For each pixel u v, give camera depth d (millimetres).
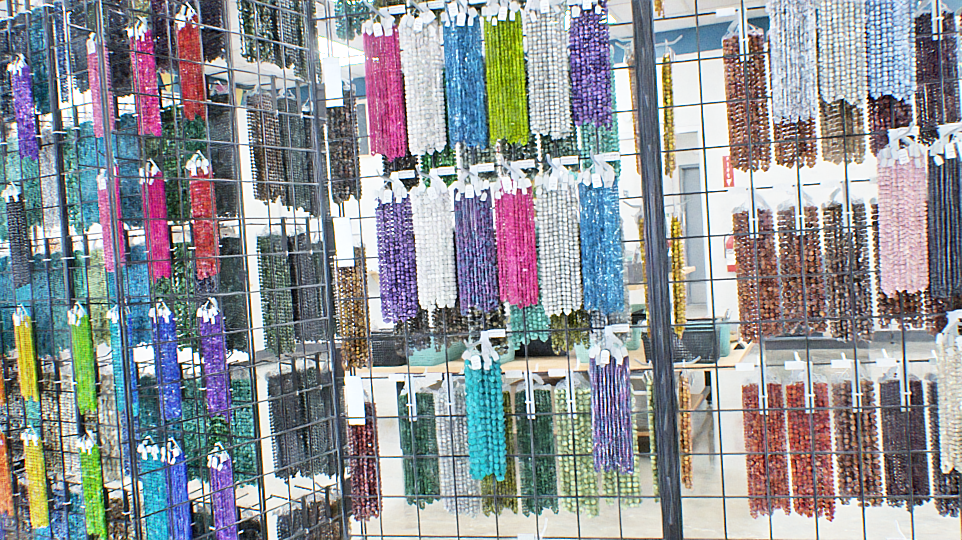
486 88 1596
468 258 1568
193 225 1870
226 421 1802
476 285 1559
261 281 1883
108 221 1966
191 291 1915
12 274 2178
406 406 1659
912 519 1447
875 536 3008
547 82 1513
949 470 1458
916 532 3021
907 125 1447
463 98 1550
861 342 7489
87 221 2092
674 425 1525
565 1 1568
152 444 1849
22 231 2142
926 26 1433
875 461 1476
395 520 3535
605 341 1581
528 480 1611
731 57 1501
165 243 1860
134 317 2024
